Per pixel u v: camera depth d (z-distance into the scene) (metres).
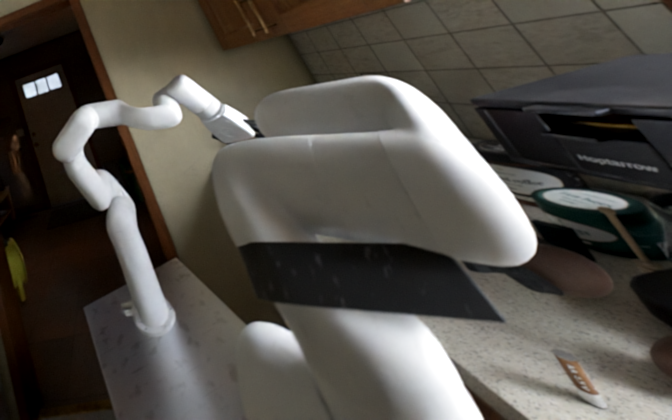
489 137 0.681
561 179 0.517
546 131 0.371
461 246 0.153
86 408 1.186
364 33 0.888
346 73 1.009
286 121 0.294
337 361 0.167
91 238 2.512
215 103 0.695
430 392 0.147
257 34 0.976
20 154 3.746
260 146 0.248
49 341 1.583
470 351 0.375
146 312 0.701
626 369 0.317
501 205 0.145
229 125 0.683
